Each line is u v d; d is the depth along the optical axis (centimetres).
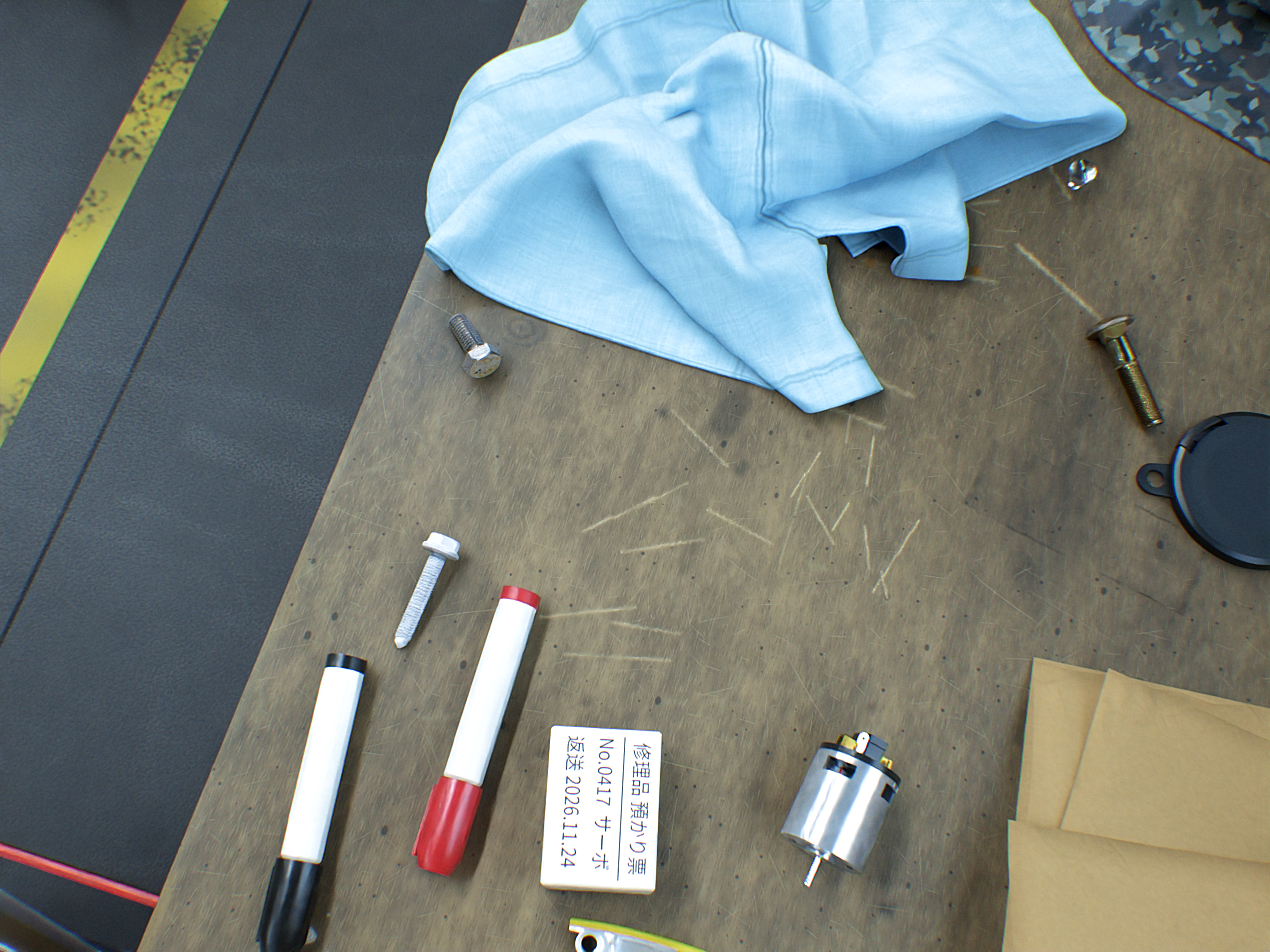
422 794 55.3
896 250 64.5
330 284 146.8
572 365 62.5
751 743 56.3
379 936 53.3
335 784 54.3
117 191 150.6
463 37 159.0
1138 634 58.2
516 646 56.1
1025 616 58.4
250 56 157.6
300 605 58.1
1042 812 53.9
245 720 56.3
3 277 146.6
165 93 155.5
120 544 135.8
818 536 59.6
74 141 153.0
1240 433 60.8
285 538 136.3
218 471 138.8
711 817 55.2
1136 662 57.8
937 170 64.3
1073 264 64.8
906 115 61.7
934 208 63.6
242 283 146.7
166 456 139.3
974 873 54.5
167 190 150.8
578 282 63.7
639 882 51.0
